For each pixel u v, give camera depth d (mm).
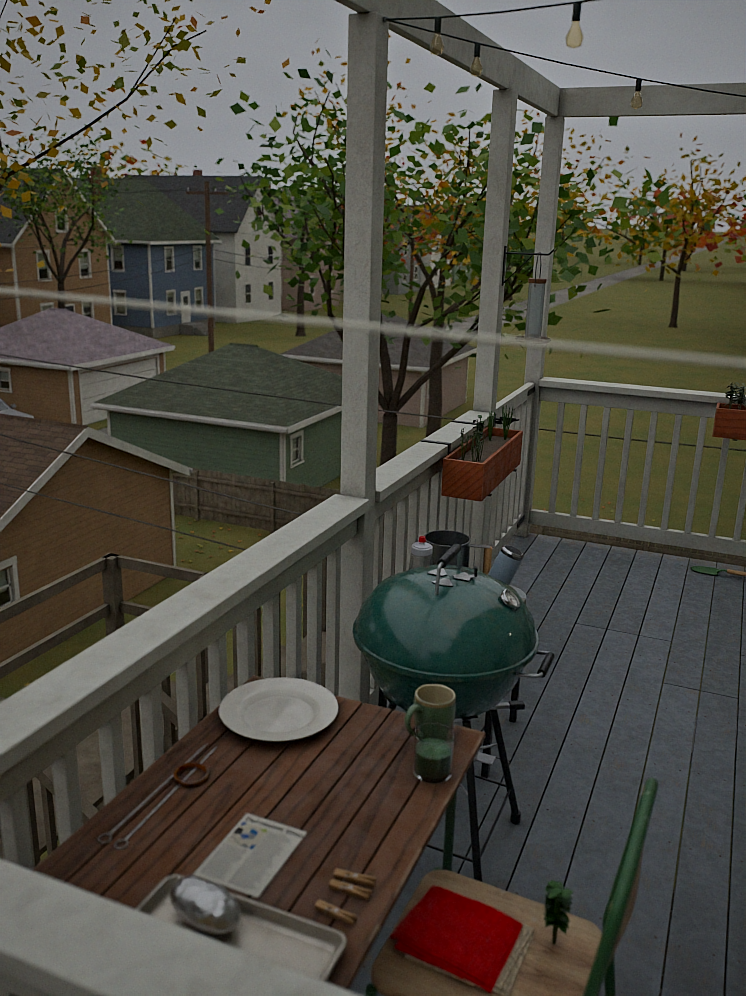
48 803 4573
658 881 2520
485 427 4094
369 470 2769
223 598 2017
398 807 1677
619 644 3939
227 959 1039
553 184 4659
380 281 2638
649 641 3975
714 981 2190
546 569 4771
